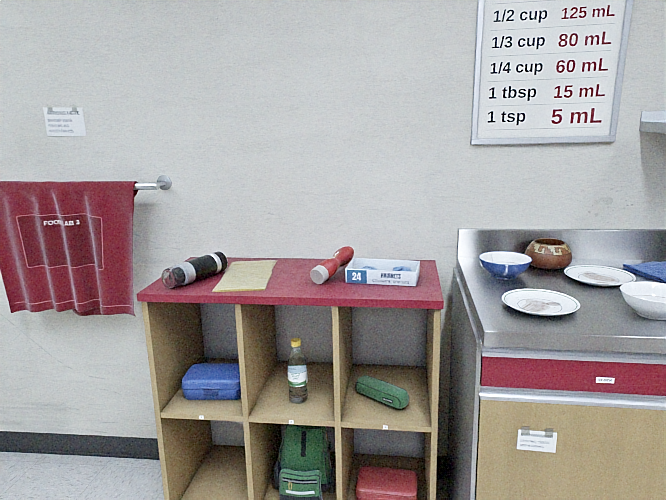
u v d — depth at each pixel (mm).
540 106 1686
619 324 1248
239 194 1906
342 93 1767
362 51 1725
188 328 1917
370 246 1891
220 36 1772
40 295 1993
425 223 1843
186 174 1913
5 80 1912
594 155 1713
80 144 1938
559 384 1259
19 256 1949
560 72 1654
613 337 1190
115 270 1921
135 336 2117
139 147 1910
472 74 1698
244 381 1633
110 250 1899
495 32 1648
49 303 2012
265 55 1769
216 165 1890
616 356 1238
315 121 1803
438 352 1521
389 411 1675
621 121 1677
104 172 1953
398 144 1785
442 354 1962
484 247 1813
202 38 1782
